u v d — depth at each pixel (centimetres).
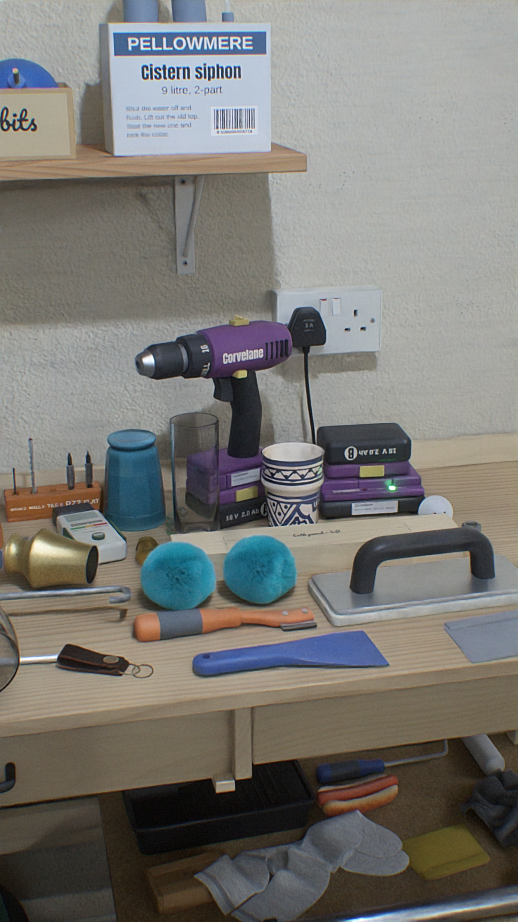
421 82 155.8
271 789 168.7
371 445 152.0
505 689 123.5
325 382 166.8
